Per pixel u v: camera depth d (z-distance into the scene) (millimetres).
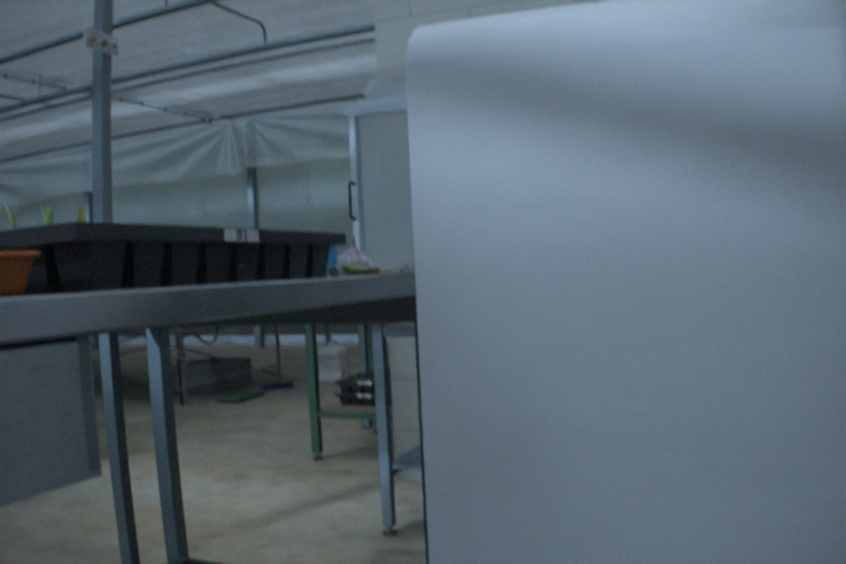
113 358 1640
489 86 778
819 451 673
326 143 9844
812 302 673
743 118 689
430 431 816
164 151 10654
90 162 11166
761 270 689
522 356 777
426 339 813
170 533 1705
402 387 3467
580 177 749
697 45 701
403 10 3399
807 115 667
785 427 685
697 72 703
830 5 657
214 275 901
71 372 676
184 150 10556
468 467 802
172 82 7902
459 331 800
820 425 673
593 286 748
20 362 621
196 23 6100
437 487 815
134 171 10841
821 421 672
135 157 10904
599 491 753
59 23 5669
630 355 738
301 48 7092
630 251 734
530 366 774
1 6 5084
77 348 684
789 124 673
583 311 753
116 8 5518
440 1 3337
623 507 744
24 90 7485
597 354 749
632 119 728
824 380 671
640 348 734
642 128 725
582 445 758
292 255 1057
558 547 770
